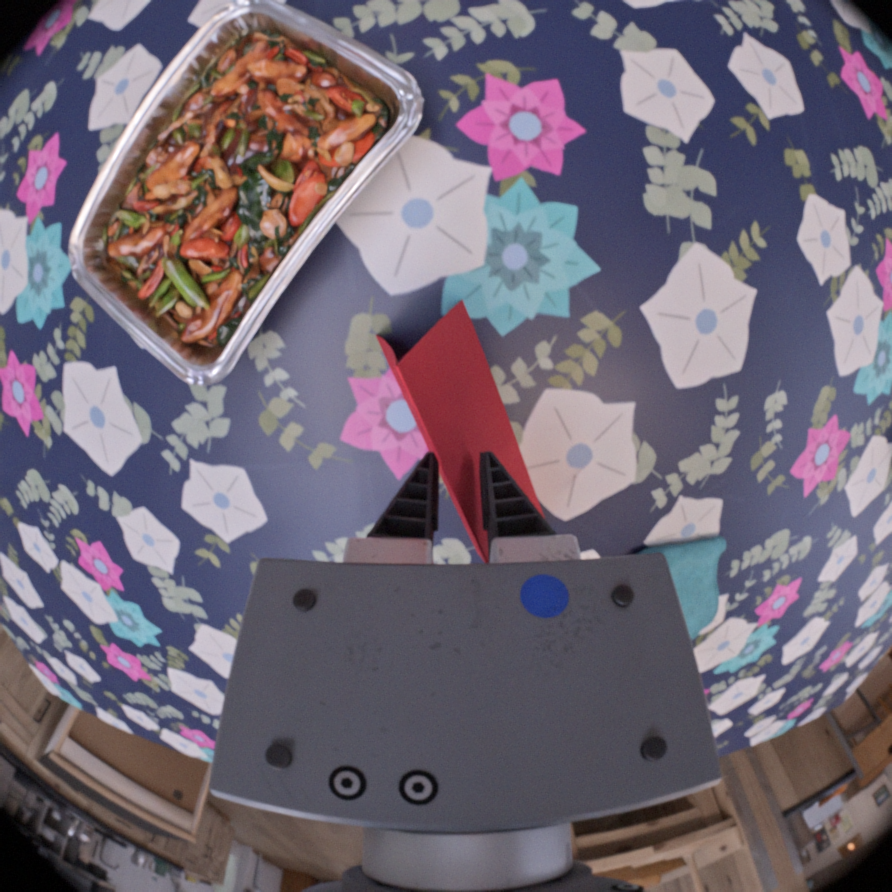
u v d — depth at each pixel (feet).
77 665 1.378
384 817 0.201
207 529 1.002
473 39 0.575
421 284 0.784
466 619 0.319
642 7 0.515
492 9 0.542
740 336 0.831
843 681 1.764
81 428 0.871
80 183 0.614
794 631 1.337
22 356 0.771
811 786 2.478
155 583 1.090
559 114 0.647
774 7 0.438
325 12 0.527
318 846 9.919
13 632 1.346
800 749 3.038
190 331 0.702
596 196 0.716
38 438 0.876
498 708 0.264
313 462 0.929
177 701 1.404
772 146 0.637
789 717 1.825
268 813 8.115
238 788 0.203
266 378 0.847
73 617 1.205
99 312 0.755
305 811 0.199
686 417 0.910
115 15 0.408
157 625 1.177
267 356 0.828
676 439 0.932
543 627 0.312
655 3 0.505
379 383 0.861
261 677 0.273
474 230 0.744
